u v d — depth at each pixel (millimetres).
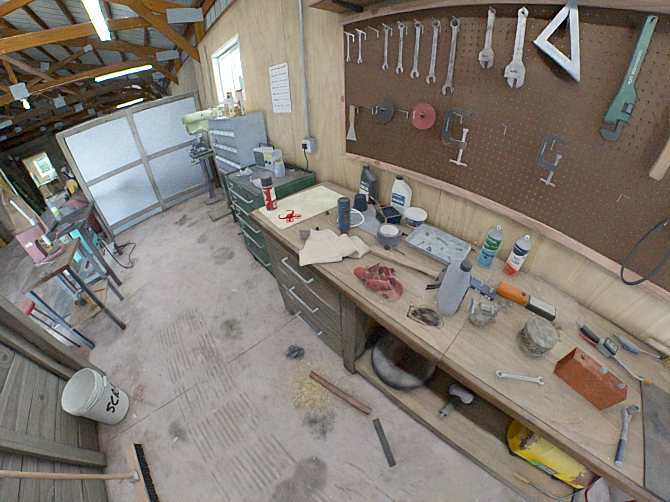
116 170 2493
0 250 2843
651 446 245
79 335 1239
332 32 916
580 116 434
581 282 650
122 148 2444
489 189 802
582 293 657
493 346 597
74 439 677
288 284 1428
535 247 766
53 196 6402
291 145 1704
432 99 782
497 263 886
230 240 2605
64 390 774
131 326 1603
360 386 1340
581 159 489
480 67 582
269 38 1236
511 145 654
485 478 811
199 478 831
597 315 613
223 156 2173
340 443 1062
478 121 700
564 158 532
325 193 1405
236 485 837
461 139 788
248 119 1678
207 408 1171
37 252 990
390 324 697
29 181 4440
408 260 881
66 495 434
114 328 1561
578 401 407
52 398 695
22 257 2527
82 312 1308
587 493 577
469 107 695
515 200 738
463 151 808
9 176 3463
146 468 793
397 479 885
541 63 438
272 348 1557
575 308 656
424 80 757
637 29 215
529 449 628
